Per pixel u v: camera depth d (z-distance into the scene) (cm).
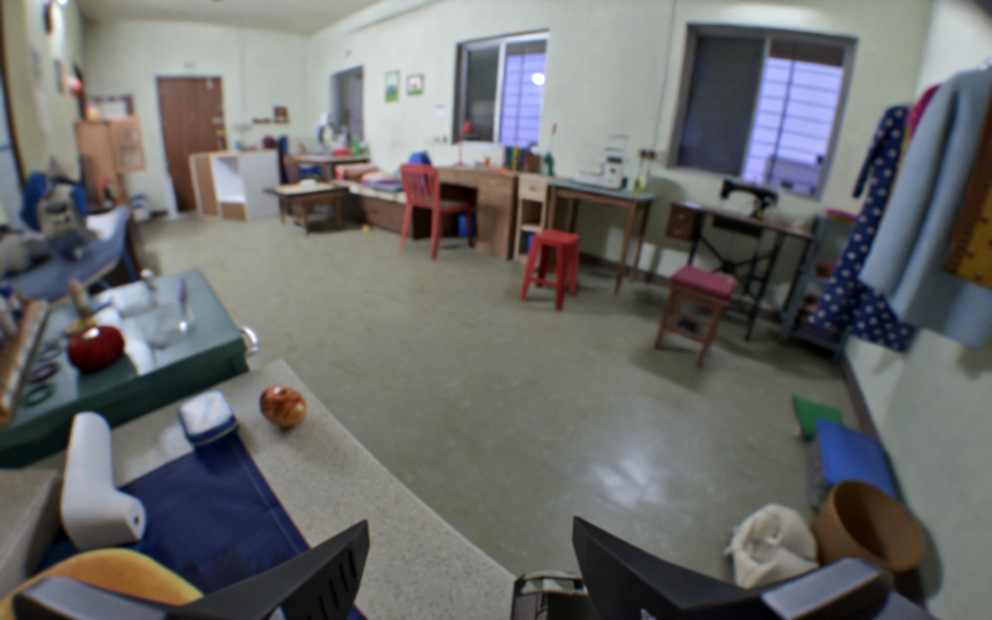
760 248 227.1
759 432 129.3
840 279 118.7
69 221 39.1
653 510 96.9
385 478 23.5
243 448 23.3
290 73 490.1
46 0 96.2
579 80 267.3
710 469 111.9
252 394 29.0
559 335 194.4
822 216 176.7
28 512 10.7
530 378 156.4
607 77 253.2
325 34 458.9
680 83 229.9
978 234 48.6
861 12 137.6
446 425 125.2
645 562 7.1
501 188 287.4
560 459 115.0
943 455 69.8
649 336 201.5
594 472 110.5
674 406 144.2
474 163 349.9
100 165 215.8
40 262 39.7
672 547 85.2
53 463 16.2
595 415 136.8
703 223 230.4
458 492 99.5
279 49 458.3
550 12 259.0
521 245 304.8
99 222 67.0
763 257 212.0
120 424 23.3
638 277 292.2
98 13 226.3
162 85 344.0
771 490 101.9
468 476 105.4
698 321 193.4
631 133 258.1
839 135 176.9
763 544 79.1
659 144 248.2
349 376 144.1
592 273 293.8
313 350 158.0
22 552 9.1
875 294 111.8
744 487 103.9
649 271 285.0
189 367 28.3
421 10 336.8
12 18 70.9
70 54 177.2
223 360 31.5
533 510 96.0
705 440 125.4
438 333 185.0
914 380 99.7
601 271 303.4
